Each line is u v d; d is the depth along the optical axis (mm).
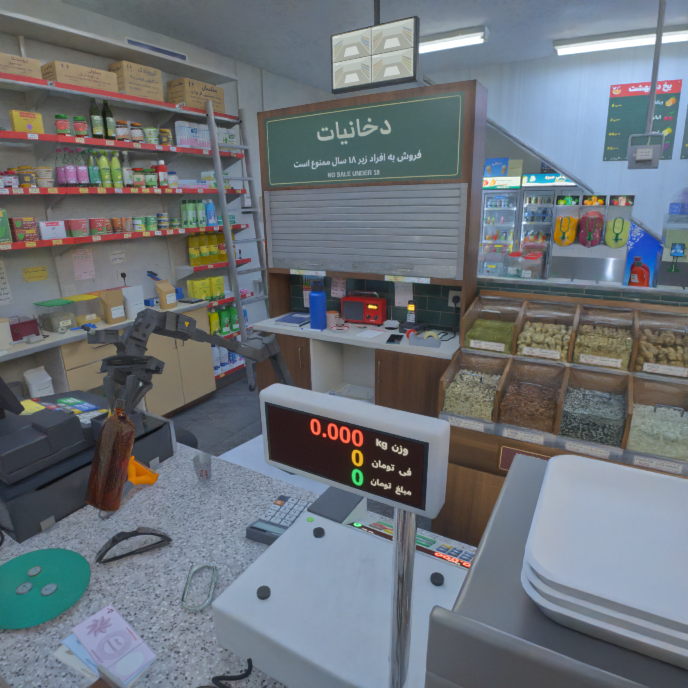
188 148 3383
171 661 665
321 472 455
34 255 2814
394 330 2452
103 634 705
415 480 398
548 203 7116
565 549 251
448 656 197
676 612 206
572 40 3551
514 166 7117
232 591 676
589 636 220
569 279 3866
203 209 3638
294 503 1018
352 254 2375
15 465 933
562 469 310
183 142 3375
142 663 659
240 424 3376
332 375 2724
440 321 2431
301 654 575
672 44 3539
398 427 395
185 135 3371
